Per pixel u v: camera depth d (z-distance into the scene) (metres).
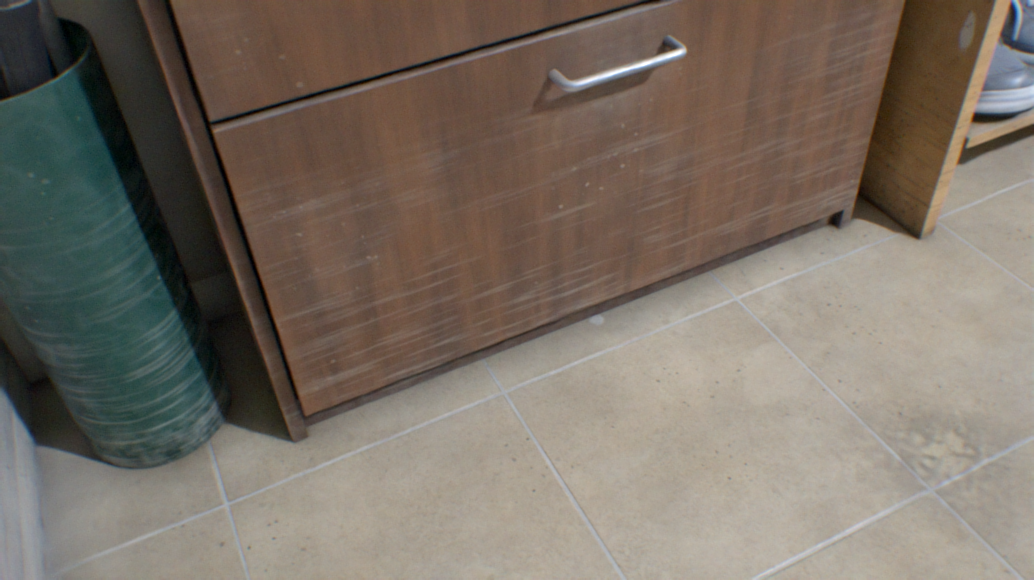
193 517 0.963
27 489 0.949
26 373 1.114
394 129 0.816
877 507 0.921
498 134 0.870
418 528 0.935
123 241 0.844
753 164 1.060
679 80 0.931
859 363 1.066
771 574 0.874
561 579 0.883
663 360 1.088
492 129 0.864
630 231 1.036
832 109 1.063
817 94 1.036
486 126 0.858
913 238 1.226
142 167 0.873
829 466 0.961
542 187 0.936
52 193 0.774
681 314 1.145
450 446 1.012
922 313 1.120
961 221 1.247
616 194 0.990
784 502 0.932
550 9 0.812
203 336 0.999
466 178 0.885
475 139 0.862
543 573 0.889
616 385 1.063
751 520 0.918
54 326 0.863
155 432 0.982
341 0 0.722
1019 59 1.209
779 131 1.045
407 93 0.799
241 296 0.916
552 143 0.907
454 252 0.937
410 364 1.008
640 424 1.018
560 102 0.880
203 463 1.015
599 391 1.058
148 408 0.958
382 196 0.854
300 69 0.742
